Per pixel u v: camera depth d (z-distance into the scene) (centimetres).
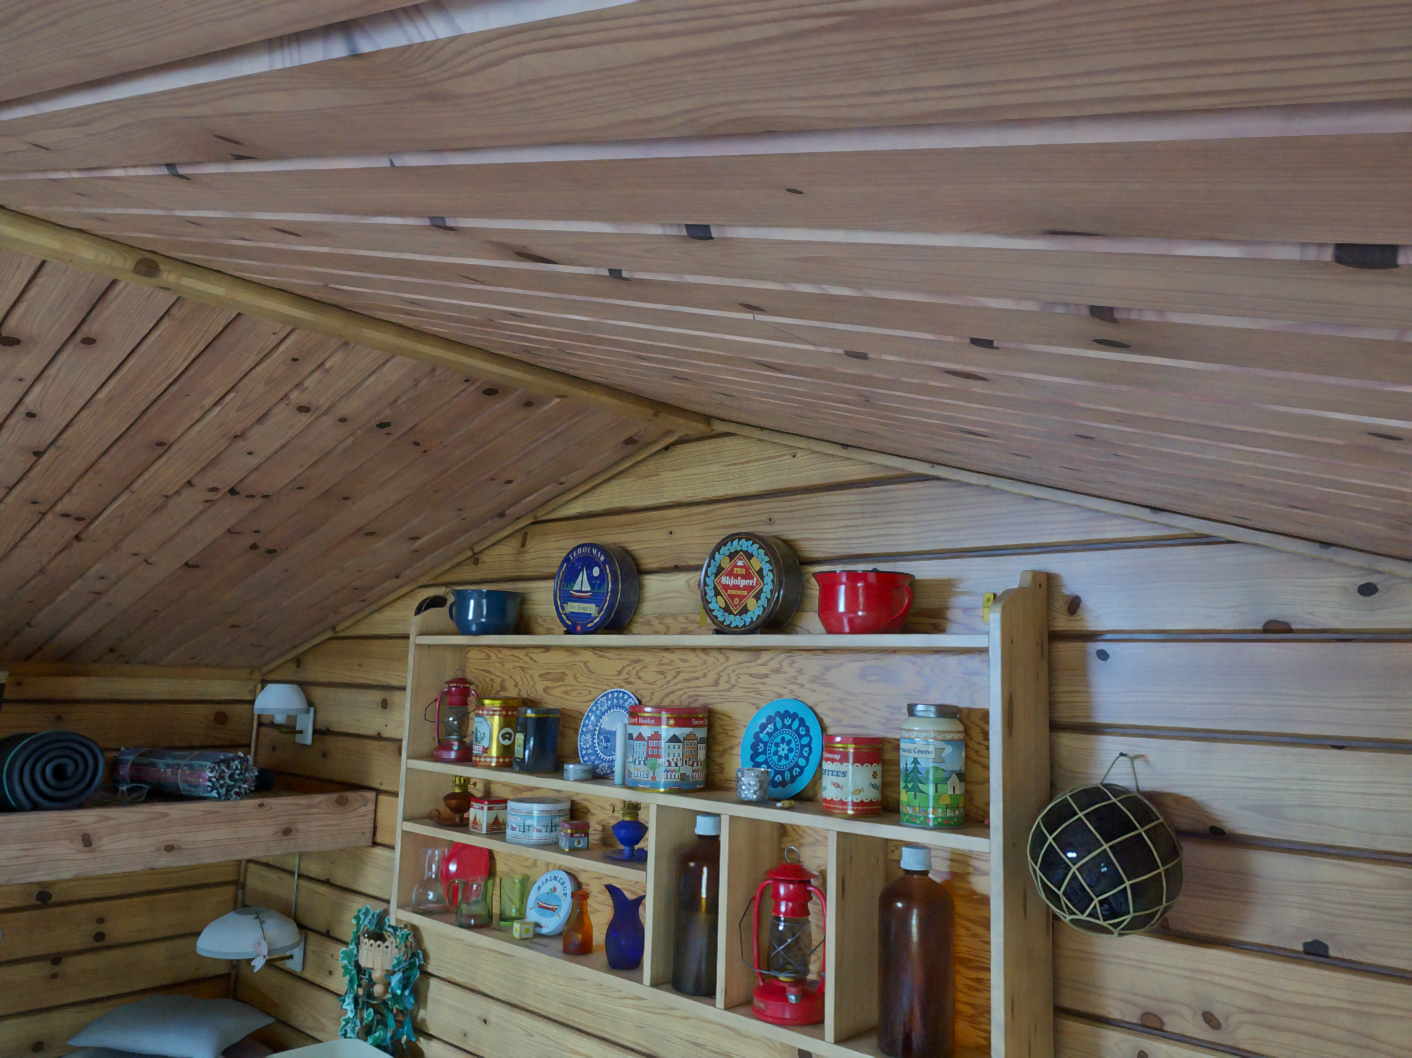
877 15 21.4
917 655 182.3
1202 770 150.2
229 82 39.9
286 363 176.3
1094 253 34.4
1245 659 148.1
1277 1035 139.9
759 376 105.5
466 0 27.7
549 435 221.2
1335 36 18.0
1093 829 140.5
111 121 53.9
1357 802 137.1
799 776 191.5
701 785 203.7
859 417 126.1
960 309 48.5
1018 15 20.0
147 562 245.3
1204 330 41.1
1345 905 136.6
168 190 75.3
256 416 191.0
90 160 69.7
